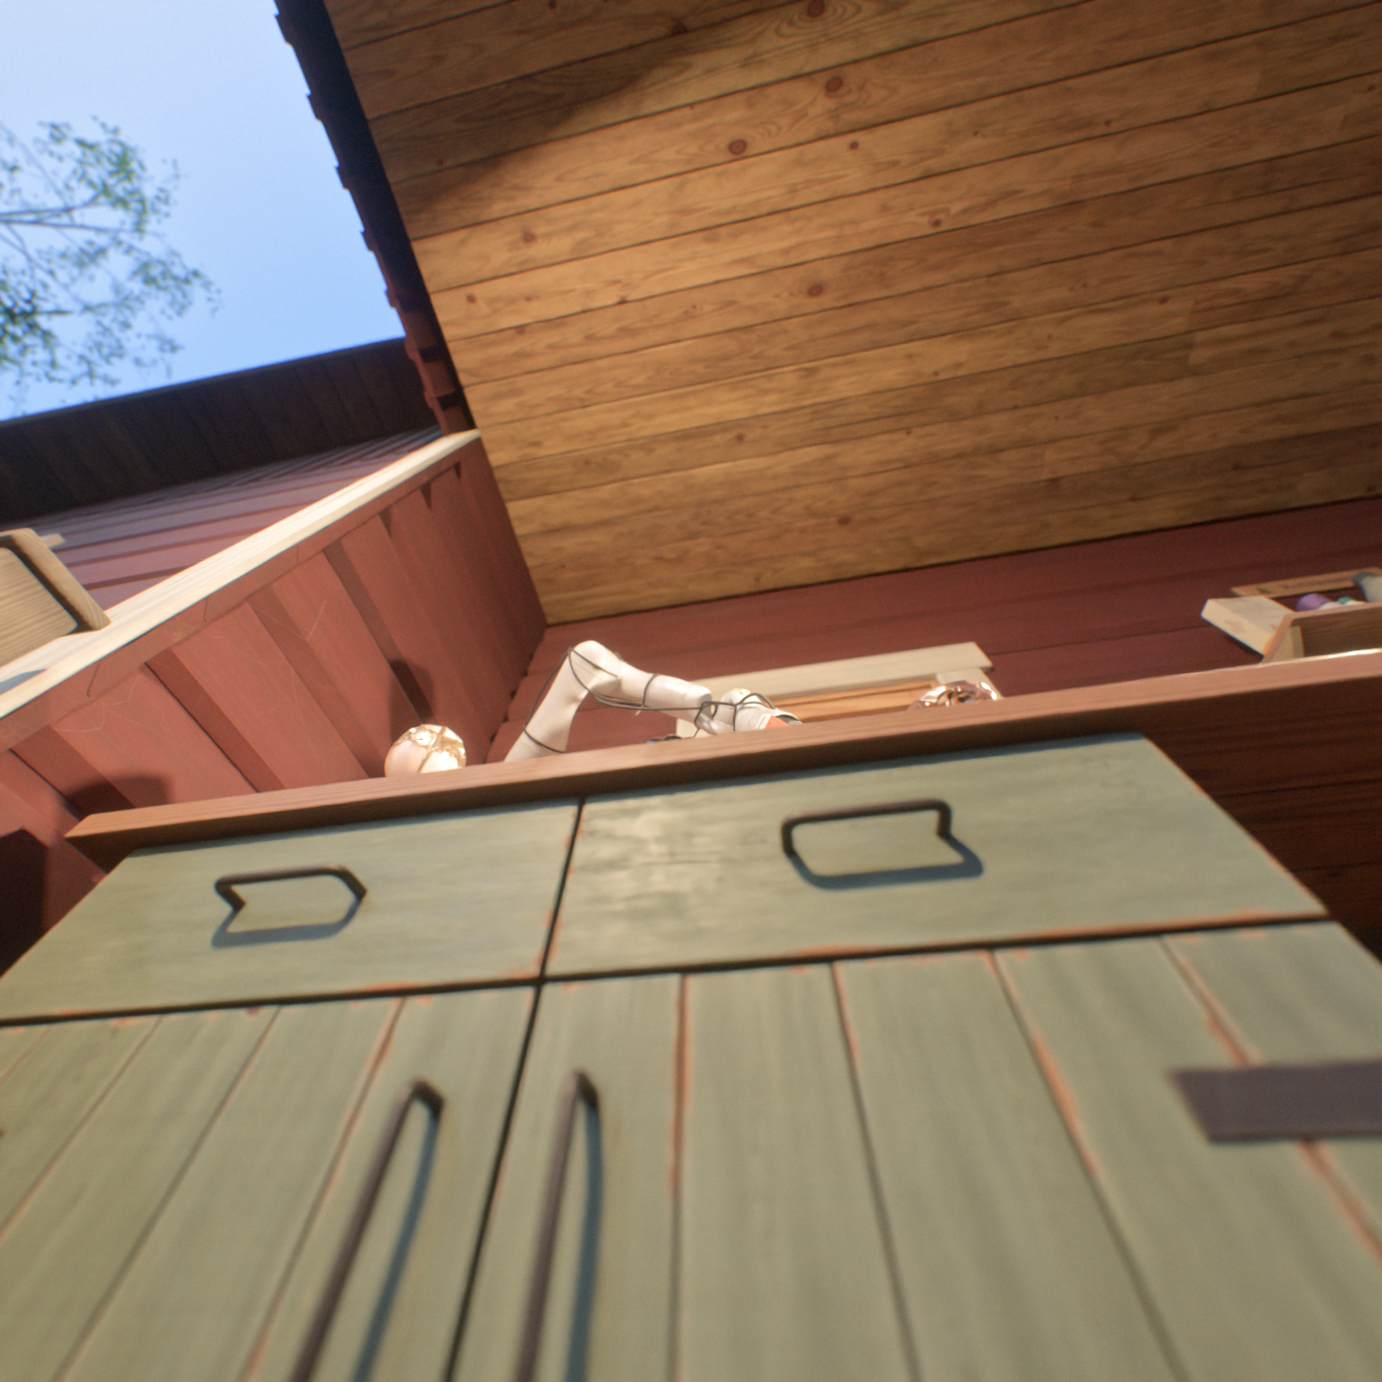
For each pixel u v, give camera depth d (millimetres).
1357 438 1807
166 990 413
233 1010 392
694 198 1496
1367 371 1699
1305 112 1384
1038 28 1312
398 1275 261
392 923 426
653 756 500
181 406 2383
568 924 398
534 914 410
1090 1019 295
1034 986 313
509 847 470
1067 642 1573
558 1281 249
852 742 472
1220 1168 241
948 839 399
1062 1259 228
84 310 5800
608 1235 259
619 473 1908
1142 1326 211
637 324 1661
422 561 1400
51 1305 275
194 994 406
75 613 588
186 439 2444
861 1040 306
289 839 529
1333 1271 213
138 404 2343
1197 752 472
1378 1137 241
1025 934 335
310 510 1156
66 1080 371
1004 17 1303
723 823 449
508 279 1604
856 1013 318
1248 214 1496
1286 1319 206
